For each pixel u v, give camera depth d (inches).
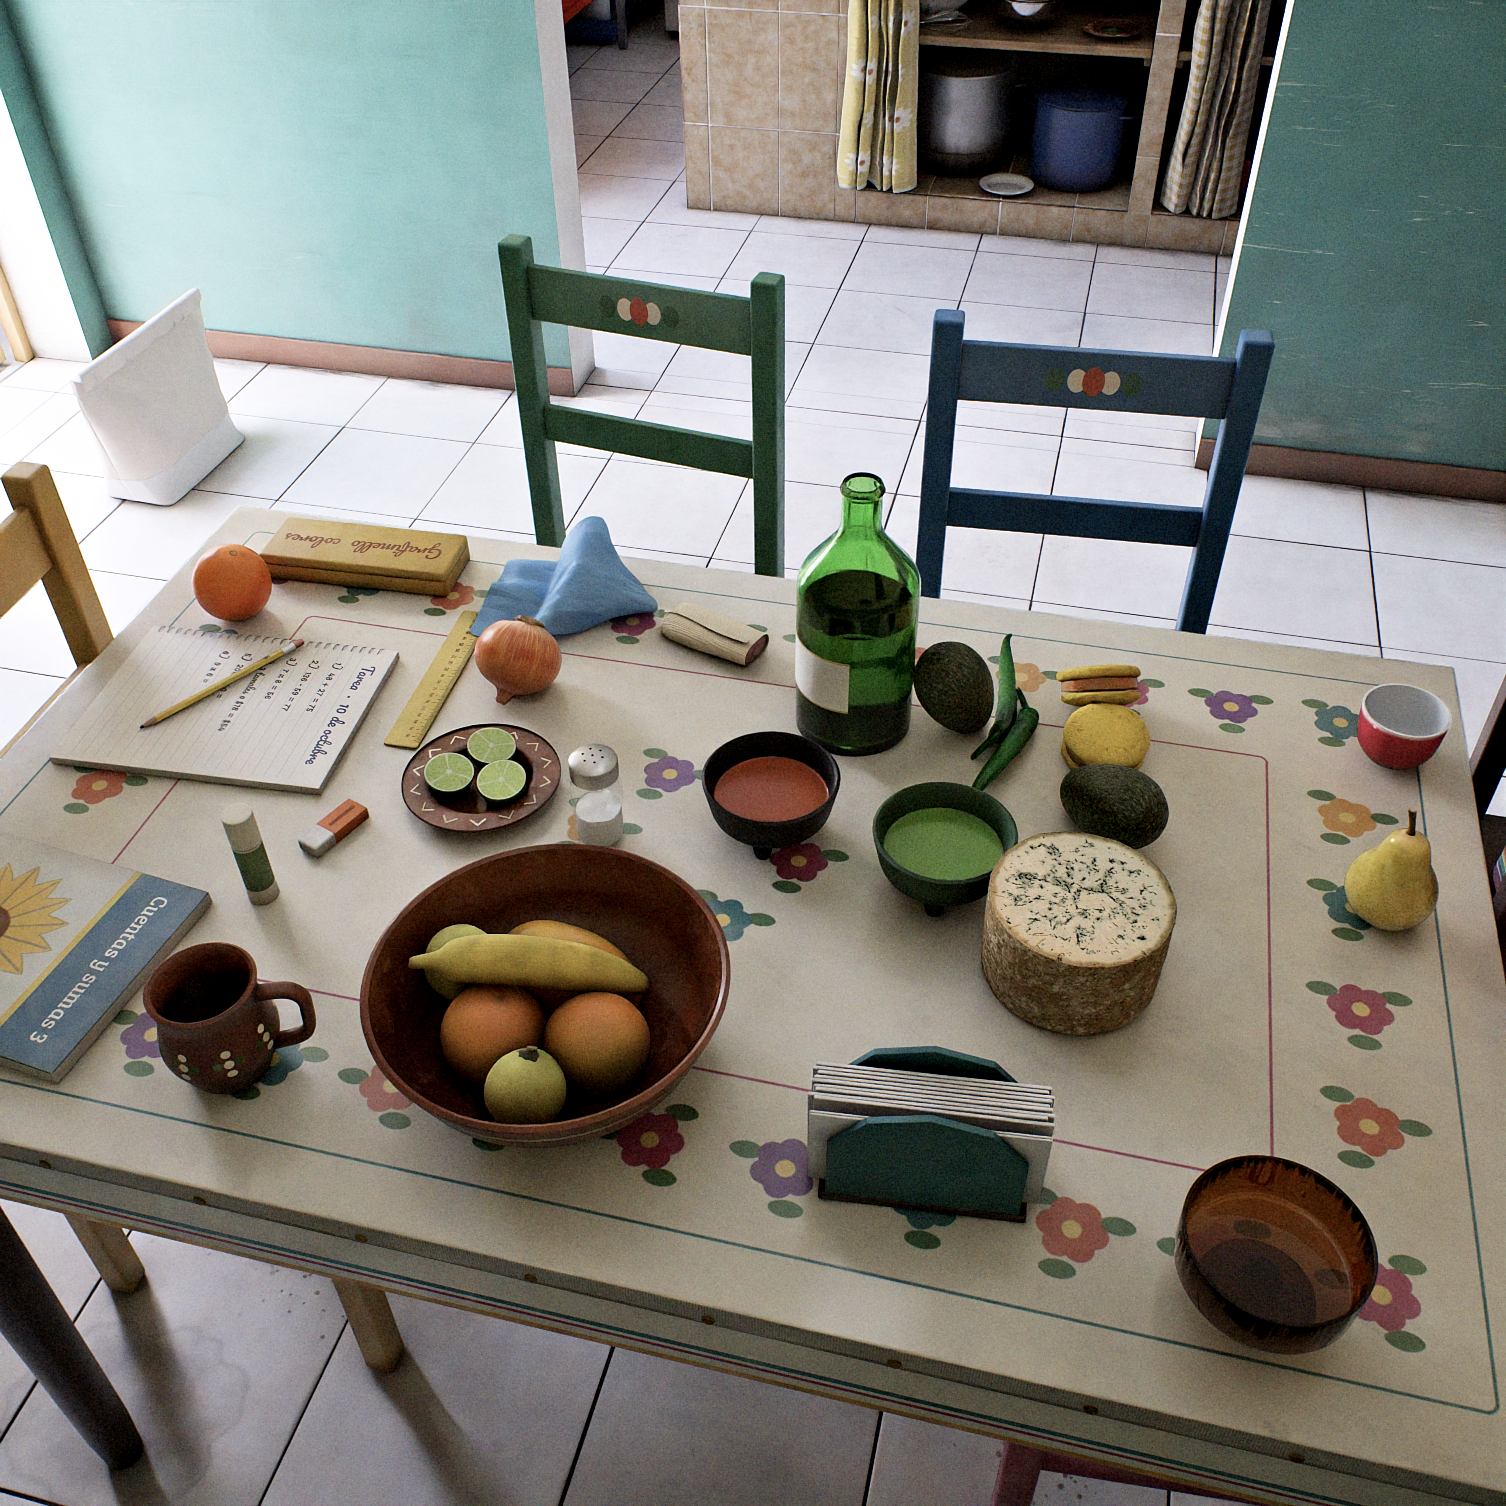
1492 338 110.92
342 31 117.19
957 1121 37.28
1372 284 110.49
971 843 46.84
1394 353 113.45
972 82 154.78
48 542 56.25
